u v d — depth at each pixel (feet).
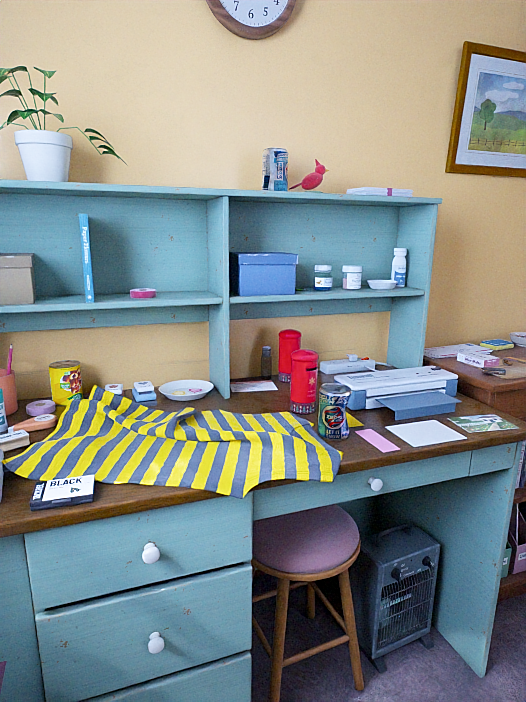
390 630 4.587
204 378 4.733
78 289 4.011
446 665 4.390
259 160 4.406
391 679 4.246
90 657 2.755
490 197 5.420
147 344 4.453
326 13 4.299
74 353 4.243
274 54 4.227
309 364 3.703
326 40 4.356
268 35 4.114
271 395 4.250
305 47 4.306
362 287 4.786
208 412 3.789
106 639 2.763
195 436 3.218
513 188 5.503
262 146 4.384
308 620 4.882
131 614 2.782
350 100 4.572
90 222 3.920
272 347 4.913
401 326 5.025
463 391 4.604
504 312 5.914
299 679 4.237
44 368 4.186
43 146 3.316
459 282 5.557
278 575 3.522
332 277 4.822
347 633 4.005
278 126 4.392
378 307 5.101
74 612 2.652
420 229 4.624
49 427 3.486
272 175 4.044
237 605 3.037
